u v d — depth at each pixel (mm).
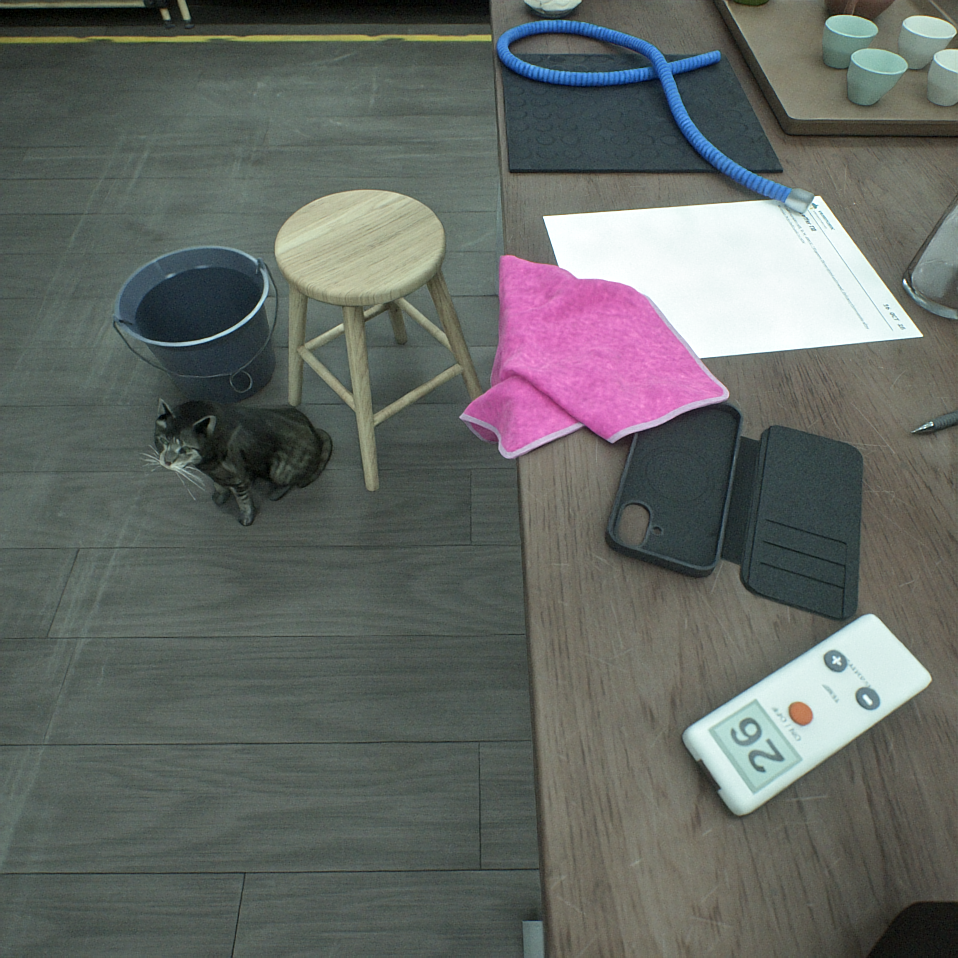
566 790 356
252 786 1027
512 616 1190
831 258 615
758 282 595
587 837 343
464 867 967
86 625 1175
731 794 340
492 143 2097
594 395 501
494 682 1122
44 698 1102
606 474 474
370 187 1954
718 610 415
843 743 355
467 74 2361
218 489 1296
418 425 1440
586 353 533
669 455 481
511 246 623
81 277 1717
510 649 1155
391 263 1060
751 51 814
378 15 2644
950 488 469
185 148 2073
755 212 655
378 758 1052
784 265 609
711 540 441
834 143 732
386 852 977
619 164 696
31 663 1135
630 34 886
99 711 1090
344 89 2293
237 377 1409
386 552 1262
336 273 1045
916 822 347
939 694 386
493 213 1883
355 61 2414
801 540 440
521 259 601
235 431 1135
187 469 1370
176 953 905
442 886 953
